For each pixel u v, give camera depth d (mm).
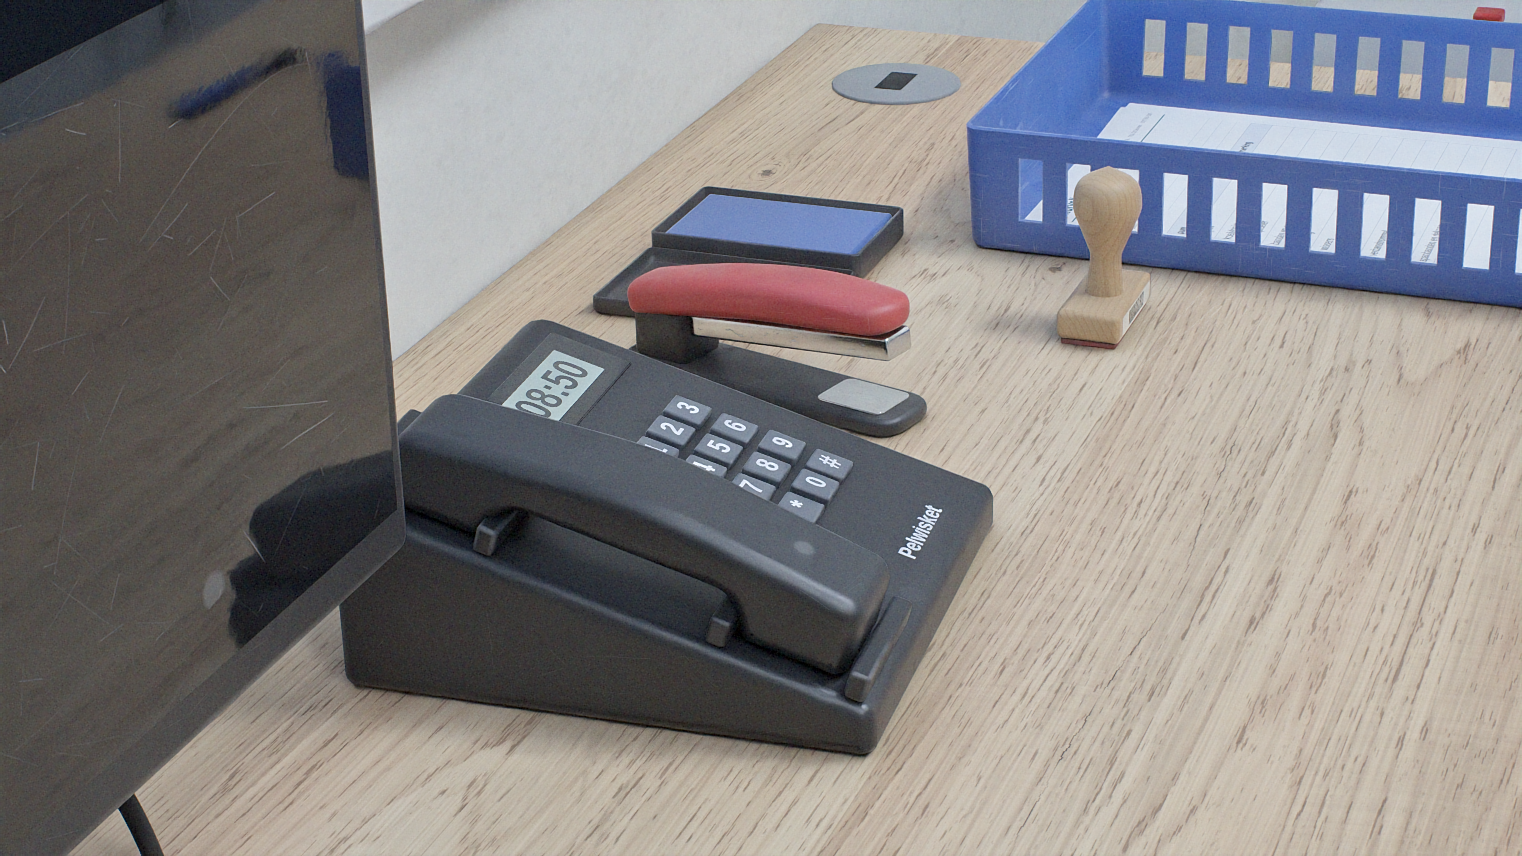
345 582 877
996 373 1286
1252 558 1115
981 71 1697
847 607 974
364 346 867
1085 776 970
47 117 698
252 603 823
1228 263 1382
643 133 1567
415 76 1307
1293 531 1135
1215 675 1031
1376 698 1014
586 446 1007
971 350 1310
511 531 1013
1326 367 1283
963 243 1436
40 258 703
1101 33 1620
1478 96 1557
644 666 993
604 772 980
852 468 1119
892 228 1425
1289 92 1595
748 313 1243
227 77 773
